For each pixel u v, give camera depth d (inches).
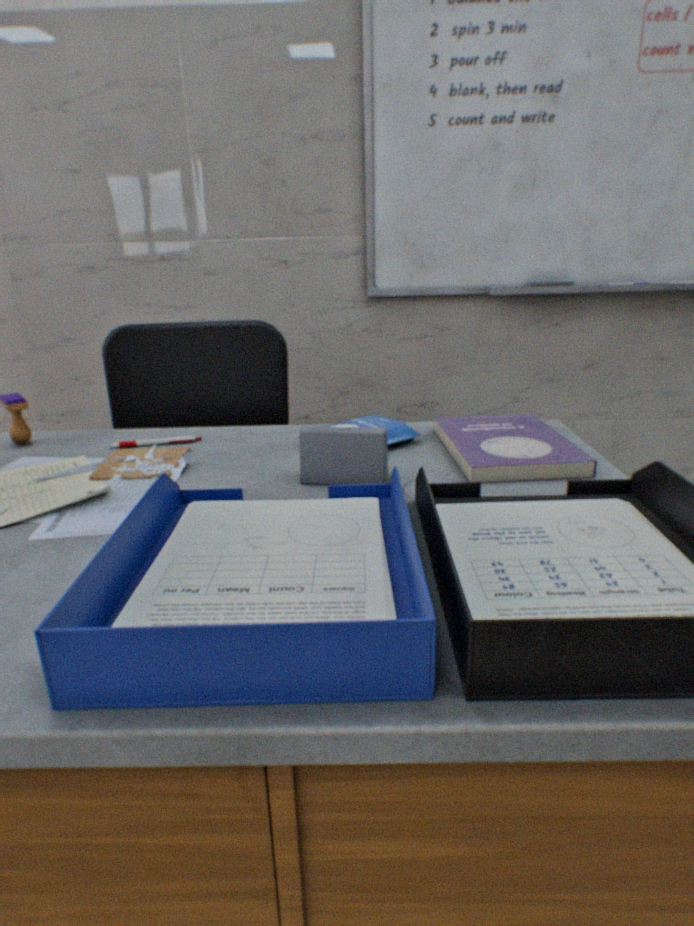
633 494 27.23
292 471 32.08
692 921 18.30
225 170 69.59
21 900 17.98
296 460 33.74
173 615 18.52
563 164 68.38
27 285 74.11
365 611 18.43
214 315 75.07
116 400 52.13
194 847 17.18
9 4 64.46
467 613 15.02
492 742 14.80
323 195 70.36
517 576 20.77
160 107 67.53
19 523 26.76
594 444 80.11
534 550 22.49
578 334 75.35
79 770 16.27
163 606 19.01
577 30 64.10
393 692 15.50
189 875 17.56
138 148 68.93
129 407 52.29
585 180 68.91
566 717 14.91
